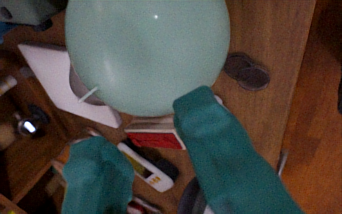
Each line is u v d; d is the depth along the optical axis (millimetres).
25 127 530
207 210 396
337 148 1180
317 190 1467
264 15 188
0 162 602
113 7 123
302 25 179
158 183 459
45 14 242
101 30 127
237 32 209
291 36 189
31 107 547
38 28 273
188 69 138
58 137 633
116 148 92
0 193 485
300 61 200
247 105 260
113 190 84
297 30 183
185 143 78
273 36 196
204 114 74
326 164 1287
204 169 66
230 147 69
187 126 75
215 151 69
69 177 83
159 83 138
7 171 576
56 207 772
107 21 125
